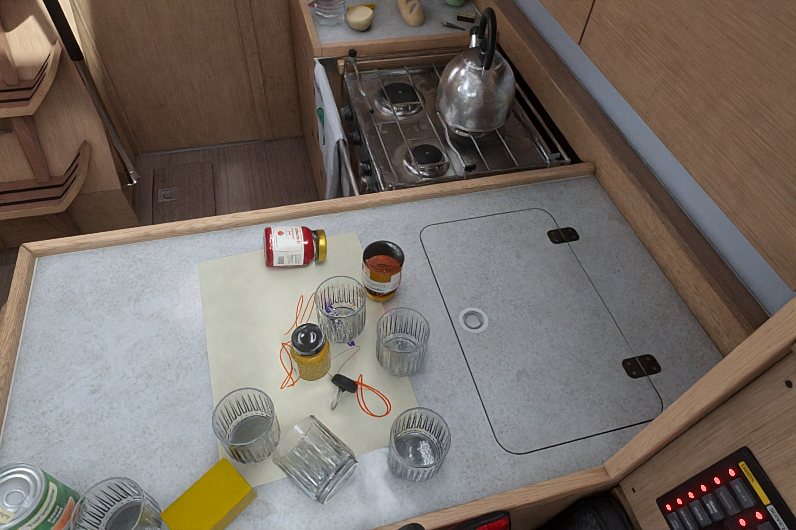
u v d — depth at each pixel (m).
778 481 0.495
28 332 0.848
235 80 2.275
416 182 1.107
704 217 1.016
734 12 0.683
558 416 0.811
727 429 0.544
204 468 0.734
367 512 0.710
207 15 2.039
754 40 0.662
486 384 0.837
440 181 1.151
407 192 1.069
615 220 1.081
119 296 0.900
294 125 2.529
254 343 0.857
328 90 1.318
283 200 2.312
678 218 1.048
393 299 0.928
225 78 2.256
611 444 0.788
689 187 1.039
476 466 0.756
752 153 0.691
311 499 0.717
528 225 1.059
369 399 0.809
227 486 0.682
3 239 2.012
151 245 0.972
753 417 0.510
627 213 1.078
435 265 0.981
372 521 0.704
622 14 0.886
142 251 0.962
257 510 0.704
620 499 0.771
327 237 1.007
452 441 0.777
